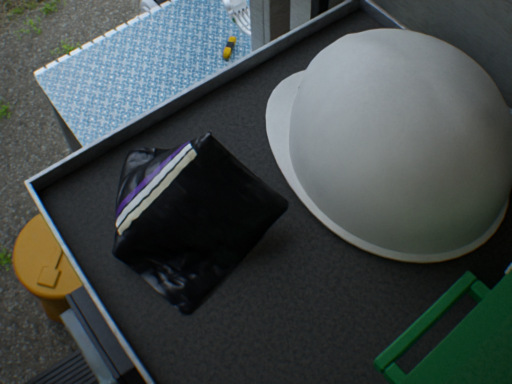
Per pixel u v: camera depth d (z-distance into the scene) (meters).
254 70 0.722
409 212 0.509
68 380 1.546
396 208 0.510
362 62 0.542
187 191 0.538
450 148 0.493
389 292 0.539
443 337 0.508
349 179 0.521
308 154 0.560
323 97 0.543
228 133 0.661
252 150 0.646
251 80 0.712
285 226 0.586
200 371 0.491
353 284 0.545
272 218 0.564
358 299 0.535
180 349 0.504
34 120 2.785
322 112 0.540
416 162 0.492
